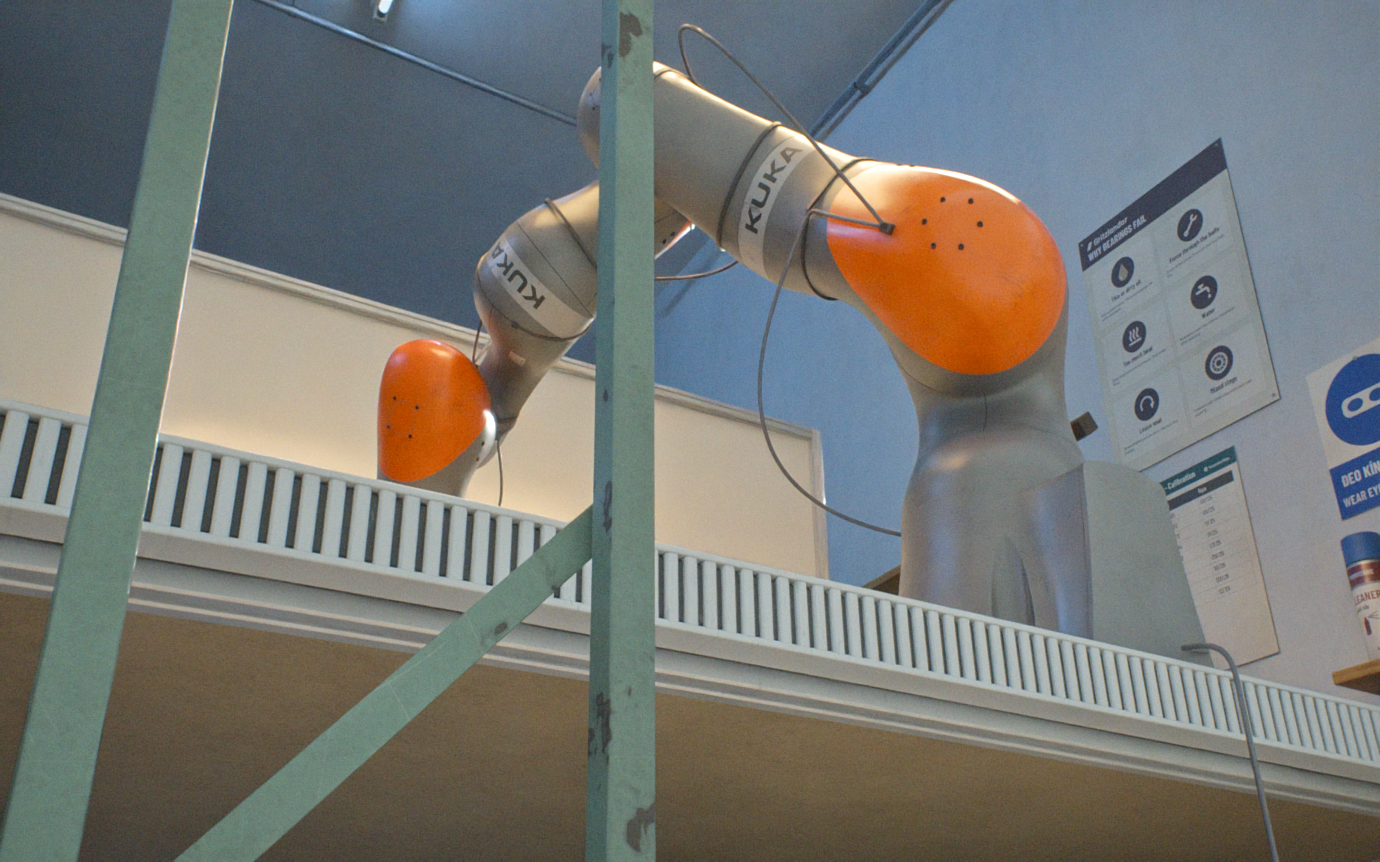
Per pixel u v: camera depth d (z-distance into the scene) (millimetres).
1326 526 2414
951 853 1386
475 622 470
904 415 3638
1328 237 2534
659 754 1014
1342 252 2500
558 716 917
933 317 1090
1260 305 2640
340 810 1163
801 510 2529
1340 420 2427
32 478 543
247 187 4707
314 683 840
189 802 1120
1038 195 3313
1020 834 1298
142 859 1331
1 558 563
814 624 729
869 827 1266
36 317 1906
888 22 4045
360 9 3973
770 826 1258
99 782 1050
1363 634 2217
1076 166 3208
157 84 464
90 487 396
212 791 1088
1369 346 2407
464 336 2250
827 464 3943
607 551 488
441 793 1115
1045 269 1080
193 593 598
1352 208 2501
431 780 1074
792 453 2573
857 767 1057
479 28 4042
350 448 2081
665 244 1439
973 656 785
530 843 1313
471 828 1244
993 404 1143
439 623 654
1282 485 2512
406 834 1261
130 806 1126
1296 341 2549
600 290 548
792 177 1230
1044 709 814
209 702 870
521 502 2207
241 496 587
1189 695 870
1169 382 2802
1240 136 2774
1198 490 2677
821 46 4127
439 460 1430
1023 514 996
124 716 893
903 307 1108
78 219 1974
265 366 2059
